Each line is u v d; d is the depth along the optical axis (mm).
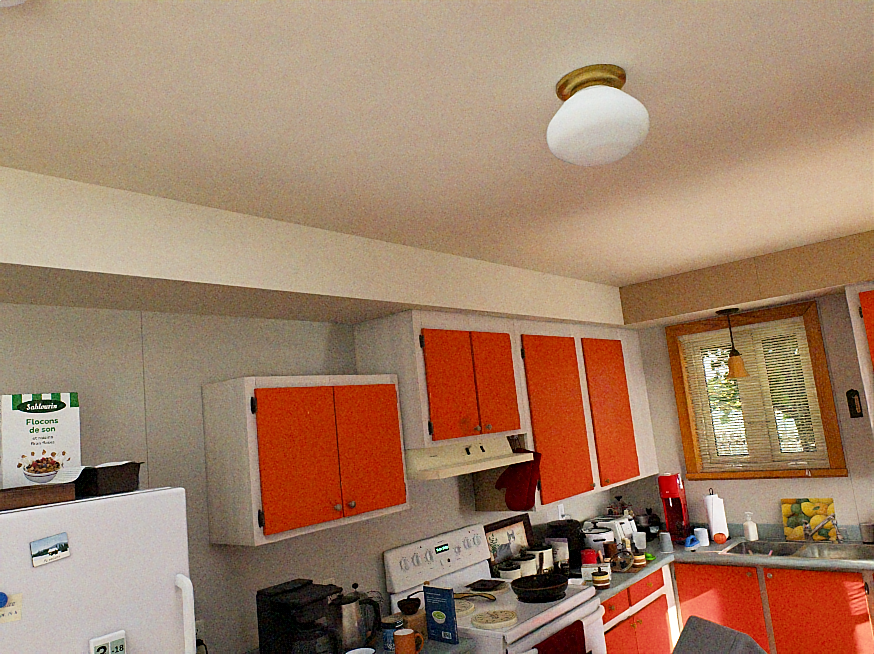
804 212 3097
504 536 3894
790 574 3684
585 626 3009
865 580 3473
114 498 1556
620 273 4088
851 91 1849
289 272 2428
